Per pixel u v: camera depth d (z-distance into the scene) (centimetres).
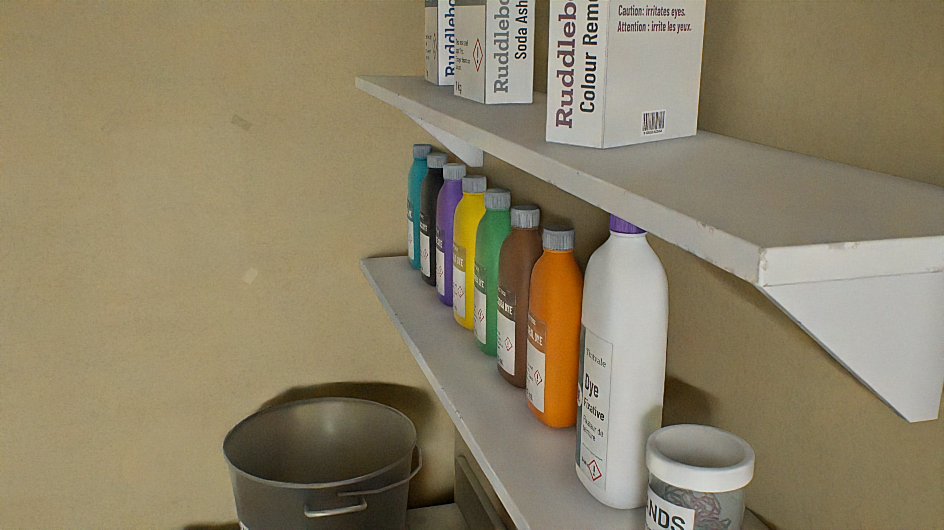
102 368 162.3
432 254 141.8
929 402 57.0
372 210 168.3
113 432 165.9
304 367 172.7
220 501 175.1
